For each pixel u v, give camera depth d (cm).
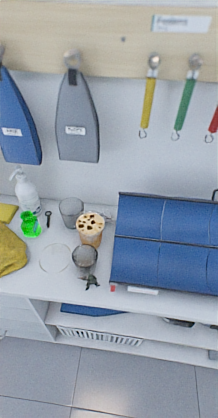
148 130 73.4
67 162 87.2
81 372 137.7
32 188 87.3
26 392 132.6
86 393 132.1
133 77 60.7
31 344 146.1
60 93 60.9
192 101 65.4
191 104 66.0
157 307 75.8
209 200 73.3
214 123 62.7
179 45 54.6
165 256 83.2
